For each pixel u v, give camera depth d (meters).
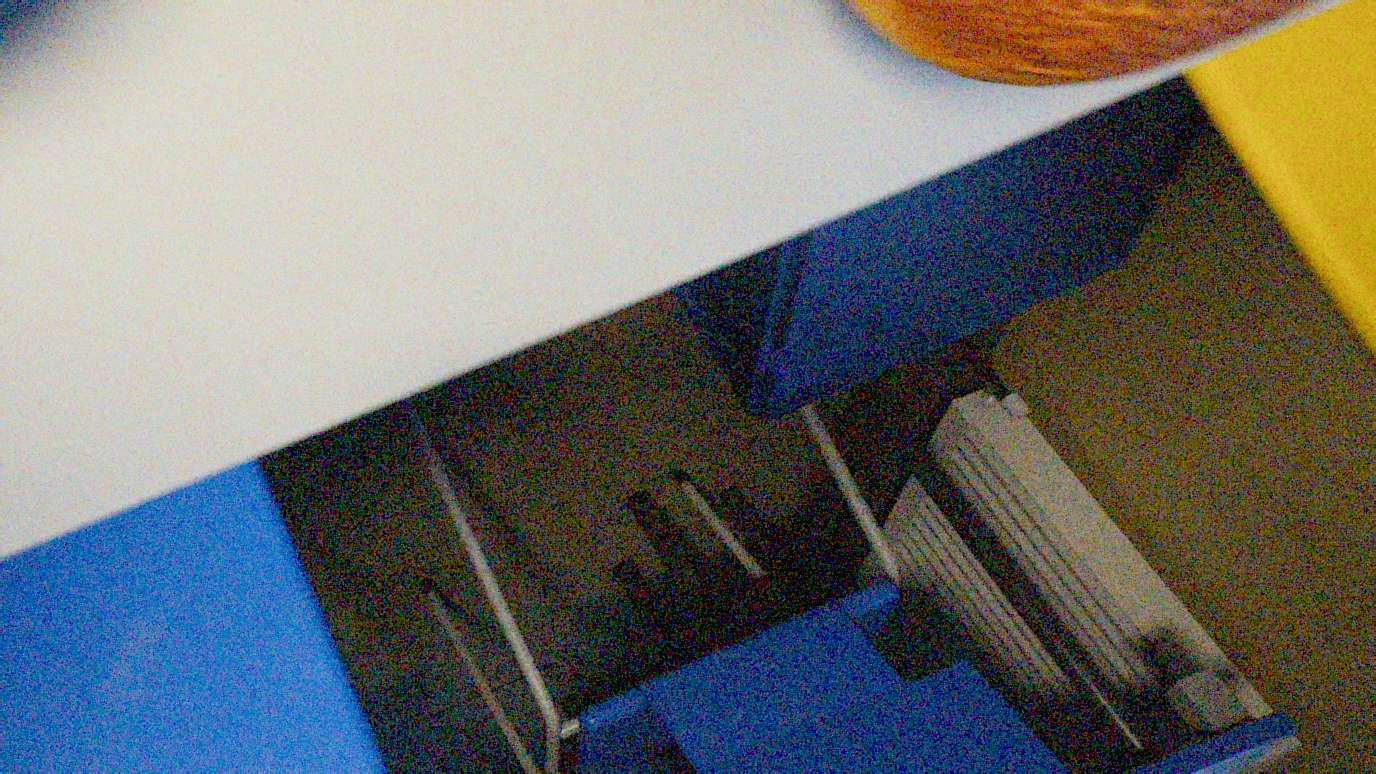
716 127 0.318
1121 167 1.349
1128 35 0.231
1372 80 0.472
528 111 0.288
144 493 0.345
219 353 0.312
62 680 0.435
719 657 1.649
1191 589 2.008
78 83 0.239
